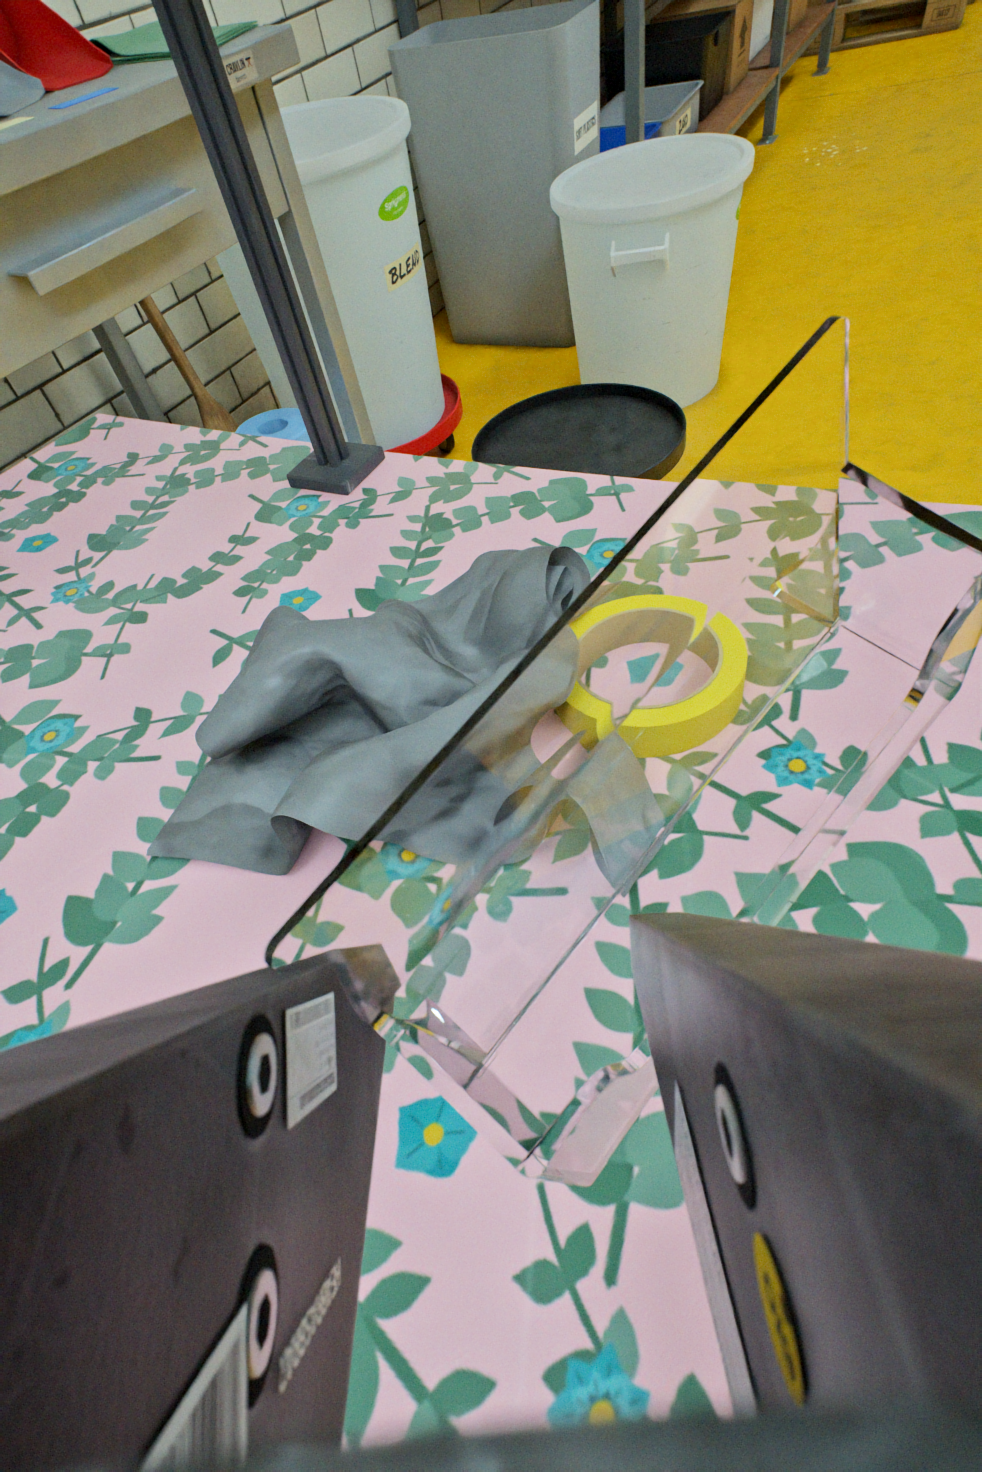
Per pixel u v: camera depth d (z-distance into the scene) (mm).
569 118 2165
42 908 417
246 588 589
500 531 588
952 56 3739
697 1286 270
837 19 4110
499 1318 272
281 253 573
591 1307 270
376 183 1677
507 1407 258
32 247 1027
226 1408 52
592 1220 285
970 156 2962
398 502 639
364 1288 284
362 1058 94
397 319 1848
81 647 568
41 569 648
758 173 3288
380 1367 270
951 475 1775
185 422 2072
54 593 621
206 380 2103
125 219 1101
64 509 712
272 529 640
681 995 71
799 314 2423
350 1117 87
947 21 3976
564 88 2116
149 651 554
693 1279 271
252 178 542
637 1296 270
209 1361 51
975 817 368
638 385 2119
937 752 395
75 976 386
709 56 2966
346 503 650
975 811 370
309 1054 74
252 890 402
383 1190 302
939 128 3205
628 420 1940
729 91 3232
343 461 673
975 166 2894
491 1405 259
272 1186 63
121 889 417
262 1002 64
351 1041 90
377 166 1665
